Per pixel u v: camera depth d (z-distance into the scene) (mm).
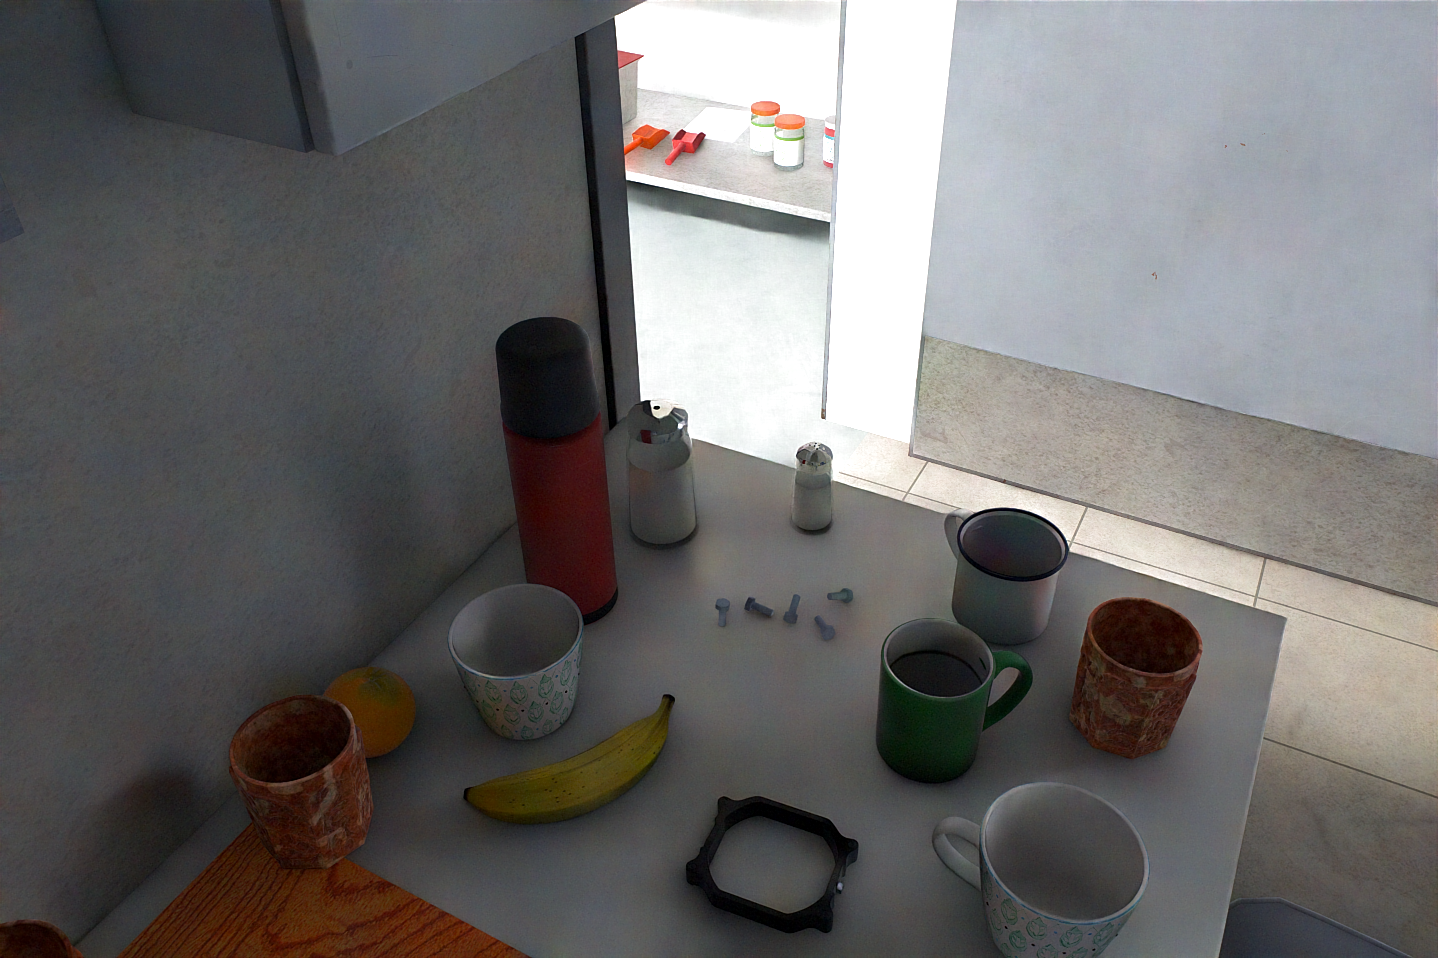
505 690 822
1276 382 1942
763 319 2878
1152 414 2082
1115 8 1744
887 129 2085
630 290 1172
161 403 716
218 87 597
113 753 759
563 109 1004
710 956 741
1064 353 2101
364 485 908
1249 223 1823
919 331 2286
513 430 862
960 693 871
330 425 855
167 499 741
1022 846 760
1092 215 1936
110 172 643
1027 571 995
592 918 764
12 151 592
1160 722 838
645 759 834
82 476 681
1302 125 1710
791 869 790
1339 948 1030
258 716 787
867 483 2345
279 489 827
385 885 783
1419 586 2019
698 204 3422
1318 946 1033
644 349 2773
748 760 864
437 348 941
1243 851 1653
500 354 834
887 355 2354
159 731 790
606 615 989
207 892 782
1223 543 2160
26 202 605
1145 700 817
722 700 912
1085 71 1815
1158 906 764
